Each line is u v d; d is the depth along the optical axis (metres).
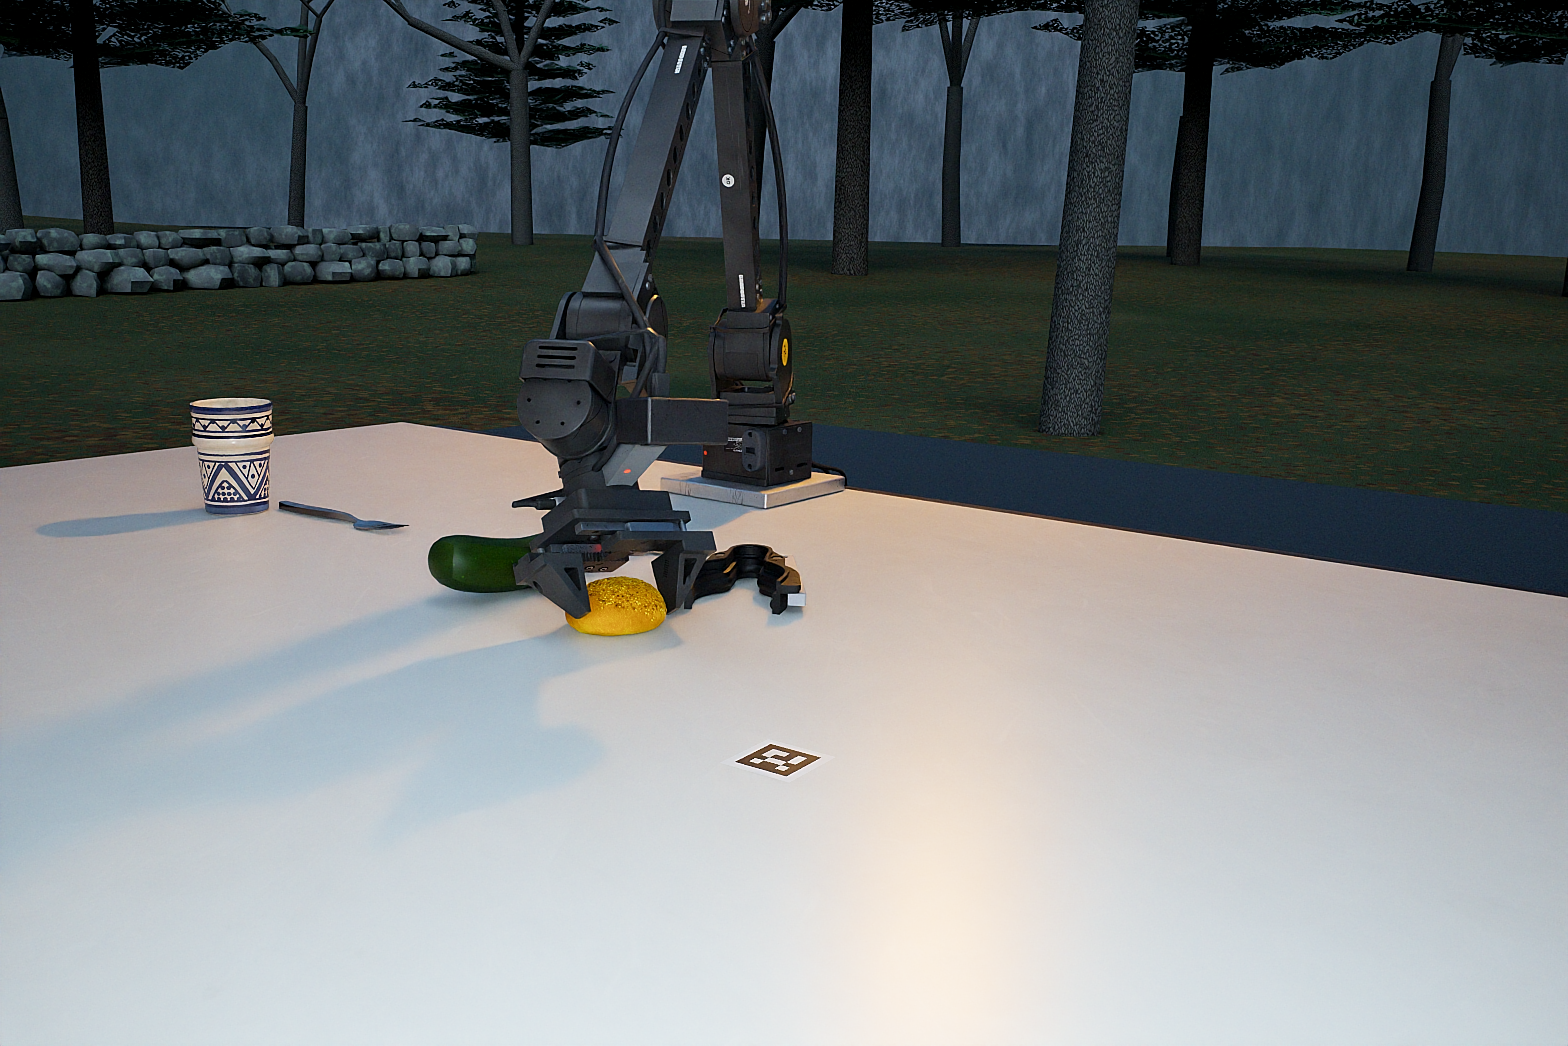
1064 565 1.290
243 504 1.422
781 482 1.576
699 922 0.607
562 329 1.082
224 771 0.761
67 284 15.101
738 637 1.036
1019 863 0.671
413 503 1.508
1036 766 0.795
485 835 0.689
